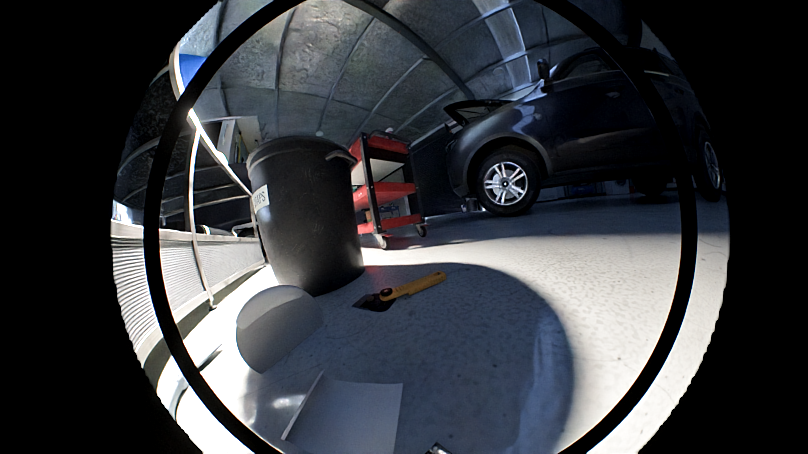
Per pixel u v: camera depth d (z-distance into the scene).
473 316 0.203
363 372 0.126
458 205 6.729
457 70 2.923
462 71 2.958
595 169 0.701
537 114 0.910
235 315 0.212
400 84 3.383
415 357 0.147
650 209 0.317
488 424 0.055
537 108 0.887
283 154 0.272
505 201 1.457
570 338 0.100
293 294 0.180
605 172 0.975
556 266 0.265
